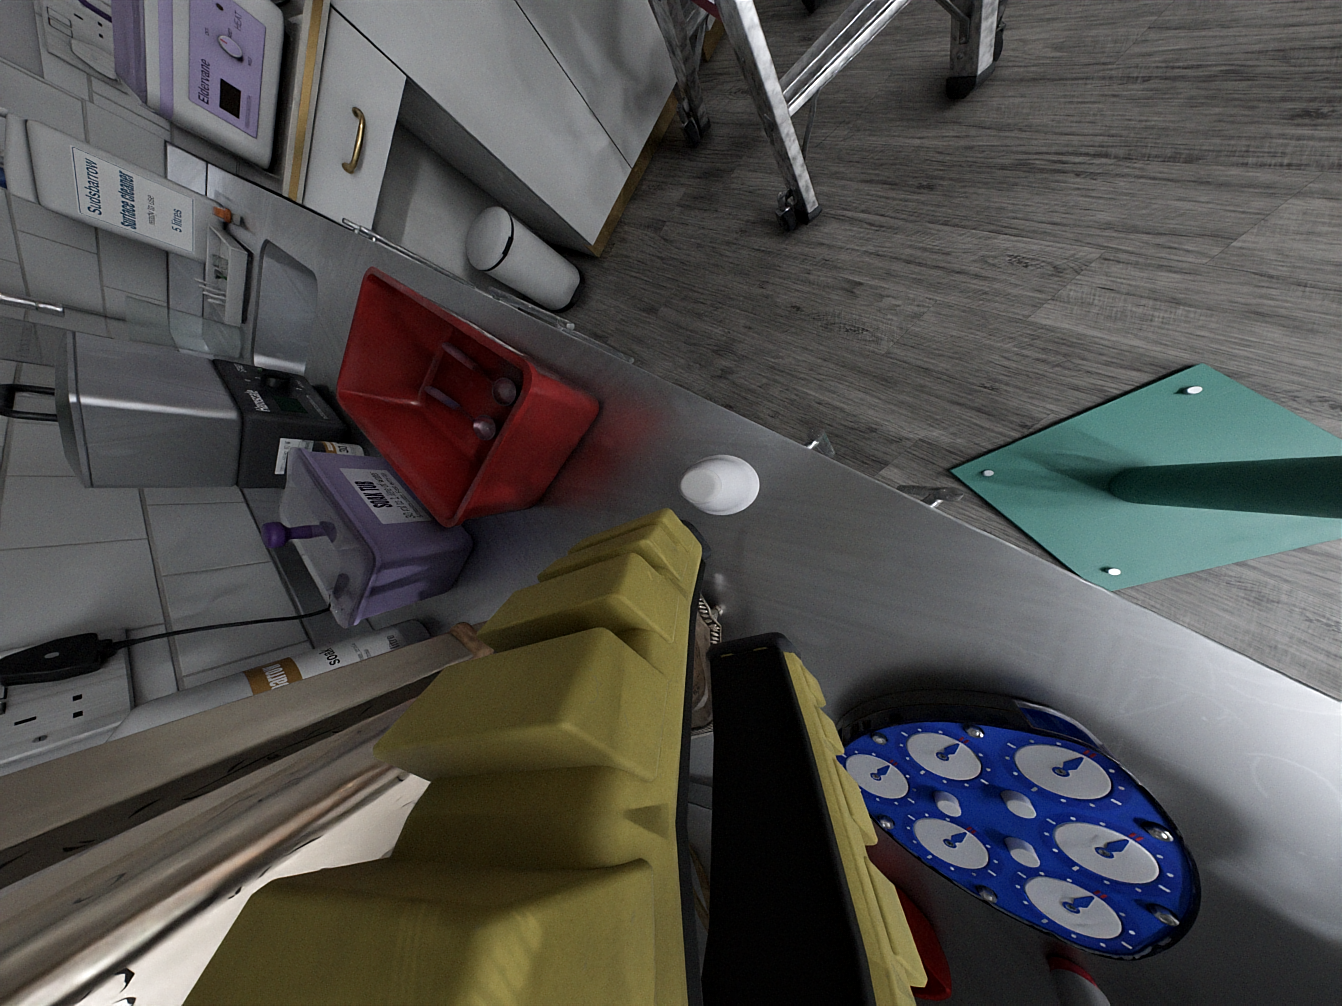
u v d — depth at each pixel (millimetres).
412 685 69
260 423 394
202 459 384
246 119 664
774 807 50
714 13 673
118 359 366
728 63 1032
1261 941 109
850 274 904
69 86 698
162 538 472
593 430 242
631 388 222
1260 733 106
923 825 136
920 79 805
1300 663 594
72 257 834
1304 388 575
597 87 921
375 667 69
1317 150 555
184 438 362
